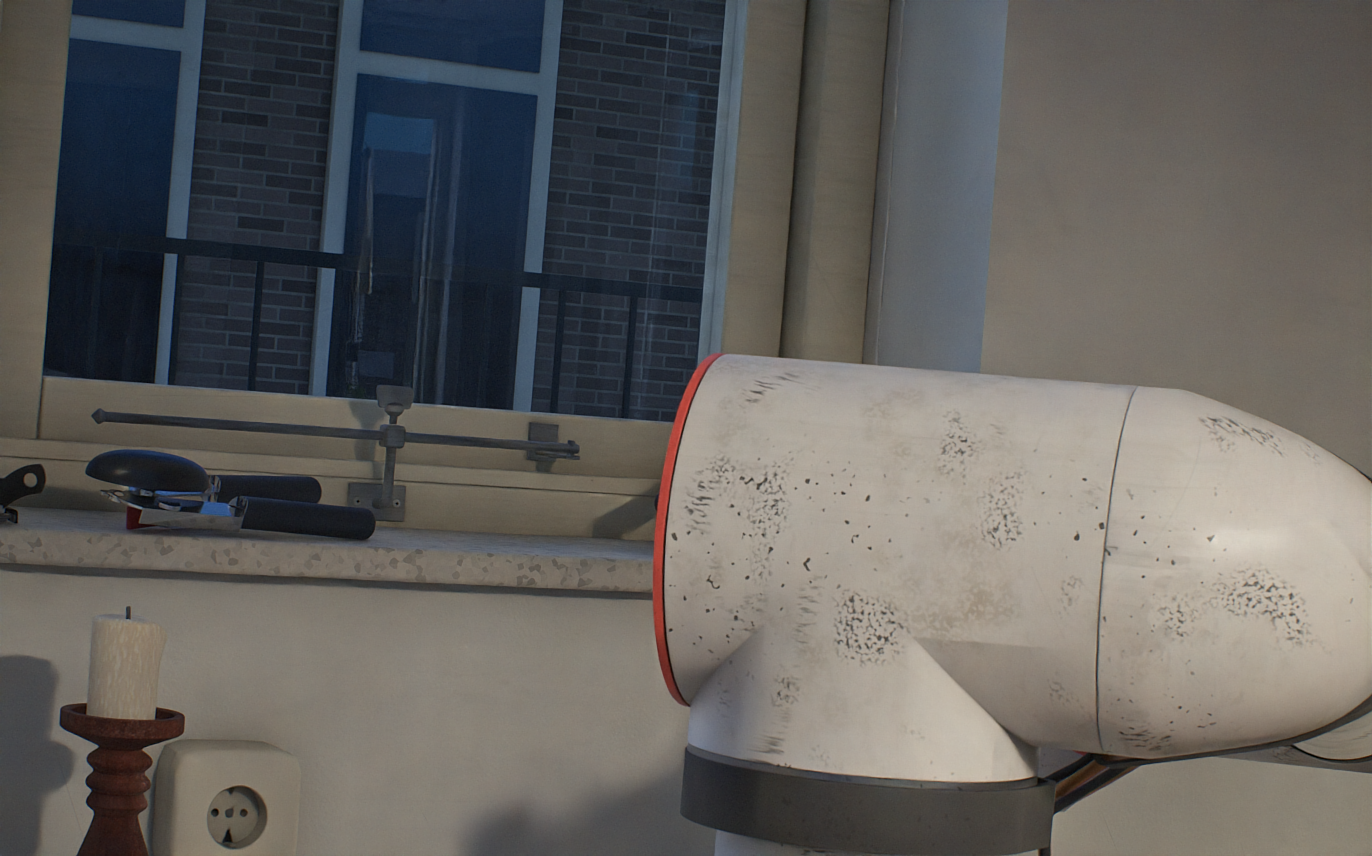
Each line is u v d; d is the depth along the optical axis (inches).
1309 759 47.52
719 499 33.22
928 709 32.71
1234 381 81.75
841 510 32.78
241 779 66.85
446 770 71.11
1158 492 31.90
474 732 71.41
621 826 73.44
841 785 32.65
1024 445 32.62
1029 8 77.88
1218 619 31.76
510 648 71.75
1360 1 83.23
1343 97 83.10
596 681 72.90
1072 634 32.03
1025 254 78.21
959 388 33.66
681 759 74.13
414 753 70.70
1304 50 82.34
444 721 71.02
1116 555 31.80
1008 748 33.38
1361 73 83.37
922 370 34.45
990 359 77.86
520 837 72.14
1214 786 82.19
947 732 32.80
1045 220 78.46
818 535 32.81
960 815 32.89
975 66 78.95
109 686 60.04
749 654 33.33
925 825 32.71
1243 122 81.44
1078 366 79.21
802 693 32.85
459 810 71.33
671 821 74.09
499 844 71.88
